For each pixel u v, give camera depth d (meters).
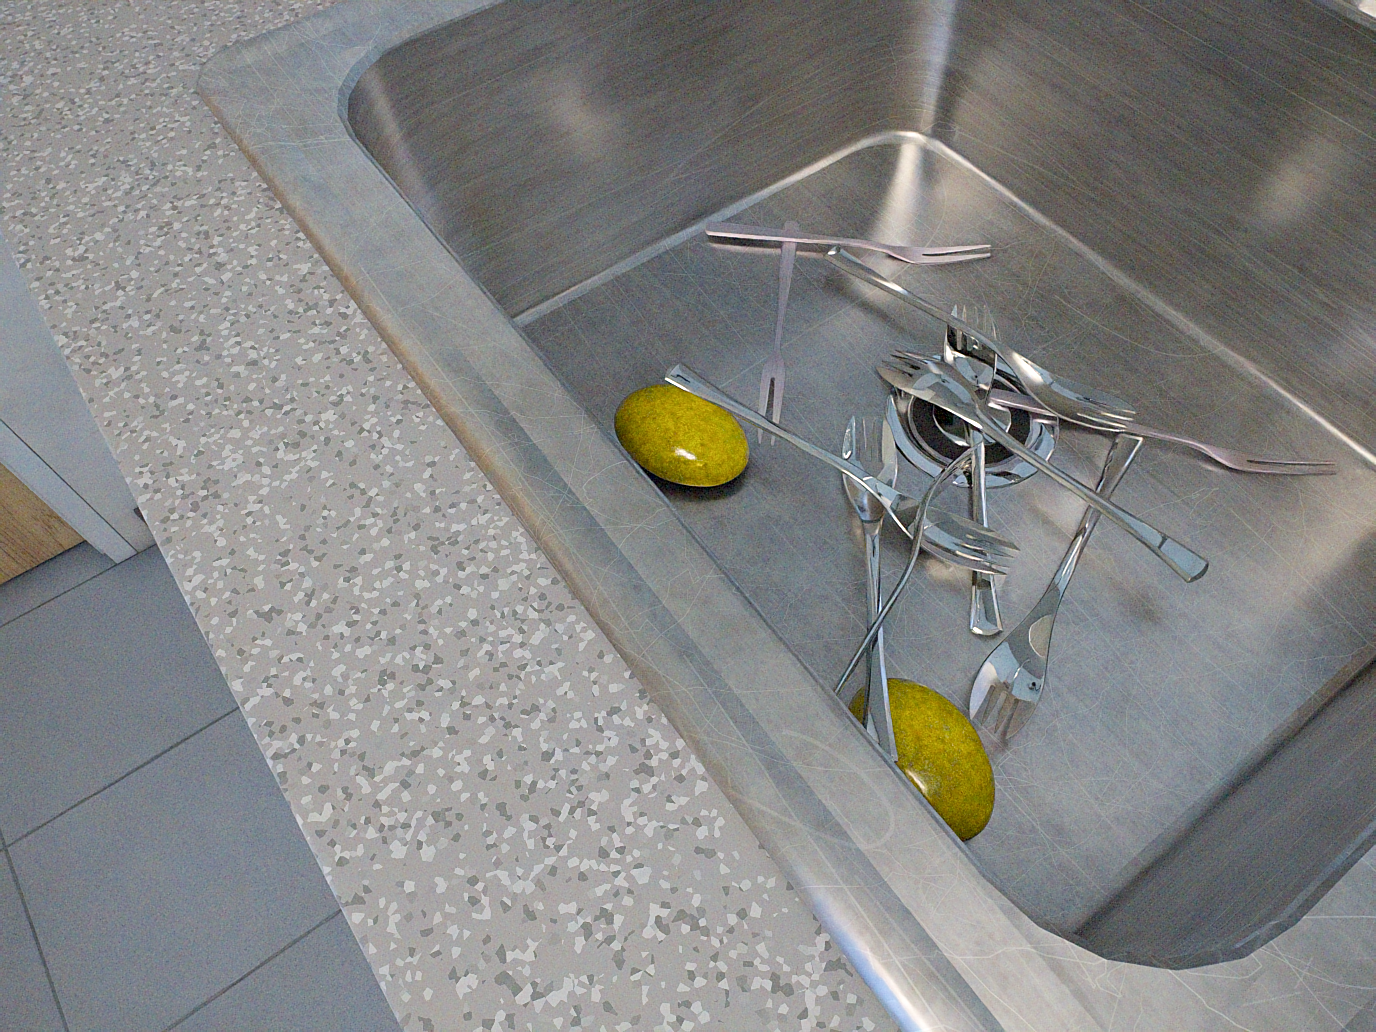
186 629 1.286
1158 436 0.498
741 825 0.239
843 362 0.537
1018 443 0.489
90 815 1.159
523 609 0.272
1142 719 0.426
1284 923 0.224
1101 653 0.443
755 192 0.608
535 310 0.561
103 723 1.220
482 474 0.297
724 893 0.231
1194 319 0.541
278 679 0.263
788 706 0.253
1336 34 0.417
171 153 0.381
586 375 0.537
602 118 0.504
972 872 0.230
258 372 0.320
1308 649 0.442
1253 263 0.497
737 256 0.583
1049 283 0.565
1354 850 0.233
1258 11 0.438
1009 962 0.220
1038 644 0.442
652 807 0.242
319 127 0.383
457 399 0.307
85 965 1.072
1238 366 0.528
